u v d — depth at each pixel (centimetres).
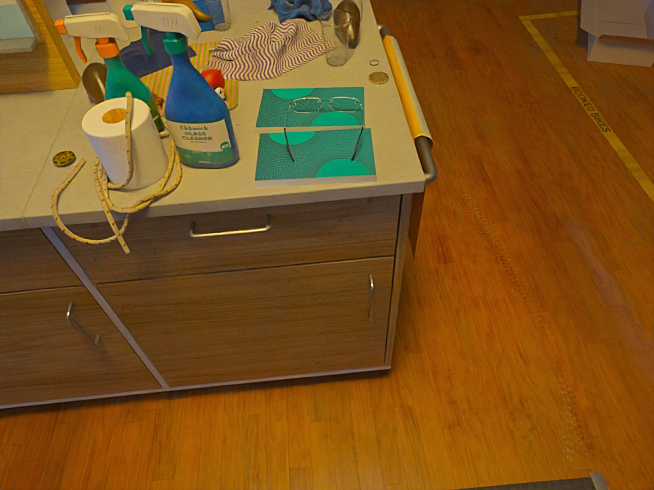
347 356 134.4
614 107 231.3
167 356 125.9
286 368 137.0
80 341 116.6
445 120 232.0
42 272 95.5
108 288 101.2
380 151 85.2
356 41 106.9
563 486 128.7
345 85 99.0
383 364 140.3
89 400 150.9
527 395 144.9
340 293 109.8
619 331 156.8
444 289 170.4
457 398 145.3
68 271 95.9
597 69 252.3
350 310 115.8
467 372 150.3
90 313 107.8
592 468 131.5
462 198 198.3
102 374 130.5
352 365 139.0
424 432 139.4
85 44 115.3
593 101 235.2
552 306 163.8
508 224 188.1
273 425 142.9
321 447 138.2
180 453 139.2
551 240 182.0
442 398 145.5
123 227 80.9
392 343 130.6
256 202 80.8
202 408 147.3
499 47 271.5
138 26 120.0
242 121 92.9
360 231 93.7
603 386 145.6
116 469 137.4
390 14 303.2
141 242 91.0
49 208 80.1
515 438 137.2
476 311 164.0
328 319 118.2
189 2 117.5
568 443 135.8
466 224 189.2
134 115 76.6
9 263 92.6
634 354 151.6
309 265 100.7
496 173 206.7
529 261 176.3
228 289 105.0
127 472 136.8
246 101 97.2
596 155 210.6
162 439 142.0
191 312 110.8
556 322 159.9
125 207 79.5
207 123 76.8
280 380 151.7
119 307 106.9
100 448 141.4
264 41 103.2
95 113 77.5
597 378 147.2
